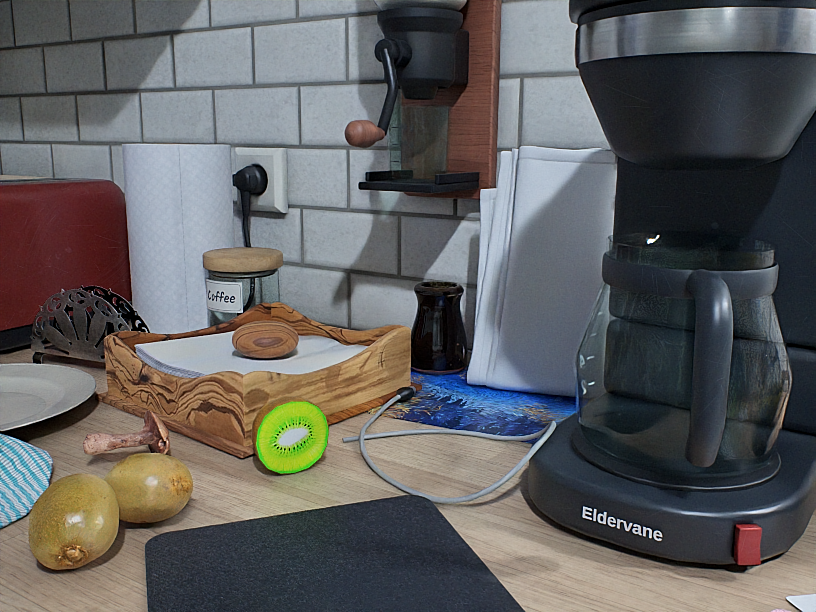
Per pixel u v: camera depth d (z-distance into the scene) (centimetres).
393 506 50.4
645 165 46.8
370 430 64.4
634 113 43.5
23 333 86.7
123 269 97.9
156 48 108.6
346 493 52.9
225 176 91.3
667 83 41.2
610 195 71.6
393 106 73.4
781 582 42.7
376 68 89.5
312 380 63.9
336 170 95.1
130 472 46.4
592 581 42.6
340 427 65.0
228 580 41.8
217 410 60.8
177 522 48.7
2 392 71.3
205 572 42.6
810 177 51.2
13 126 130.4
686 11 39.3
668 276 44.5
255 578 42.0
